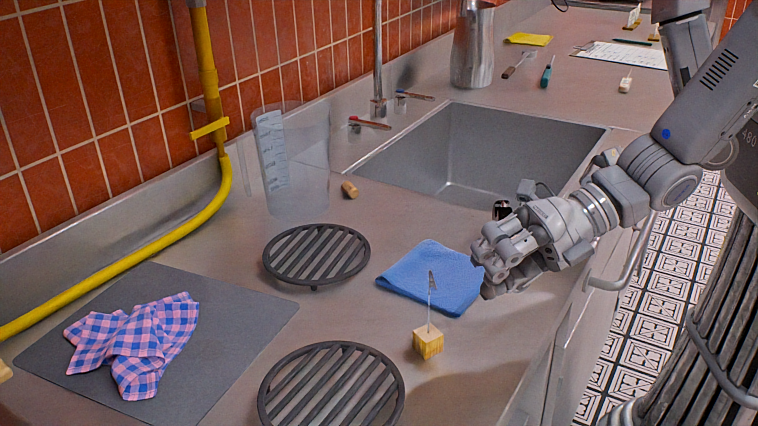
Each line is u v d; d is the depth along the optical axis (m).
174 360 0.814
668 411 1.392
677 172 0.655
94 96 0.954
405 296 0.927
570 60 1.983
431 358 0.812
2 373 0.521
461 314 0.884
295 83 1.373
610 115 1.561
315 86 1.440
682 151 0.651
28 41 0.841
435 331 0.813
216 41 1.141
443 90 1.753
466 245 1.048
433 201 1.185
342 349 0.815
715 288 1.238
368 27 1.573
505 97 1.692
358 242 1.060
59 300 0.905
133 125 1.031
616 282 1.101
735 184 1.098
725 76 0.616
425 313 0.892
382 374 0.764
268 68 1.283
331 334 0.855
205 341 0.844
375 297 0.926
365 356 0.793
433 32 1.897
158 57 1.039
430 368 0.796
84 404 0.752
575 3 2.703
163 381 0.781
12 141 0.859
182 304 0.874
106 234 0.992
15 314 0.887
